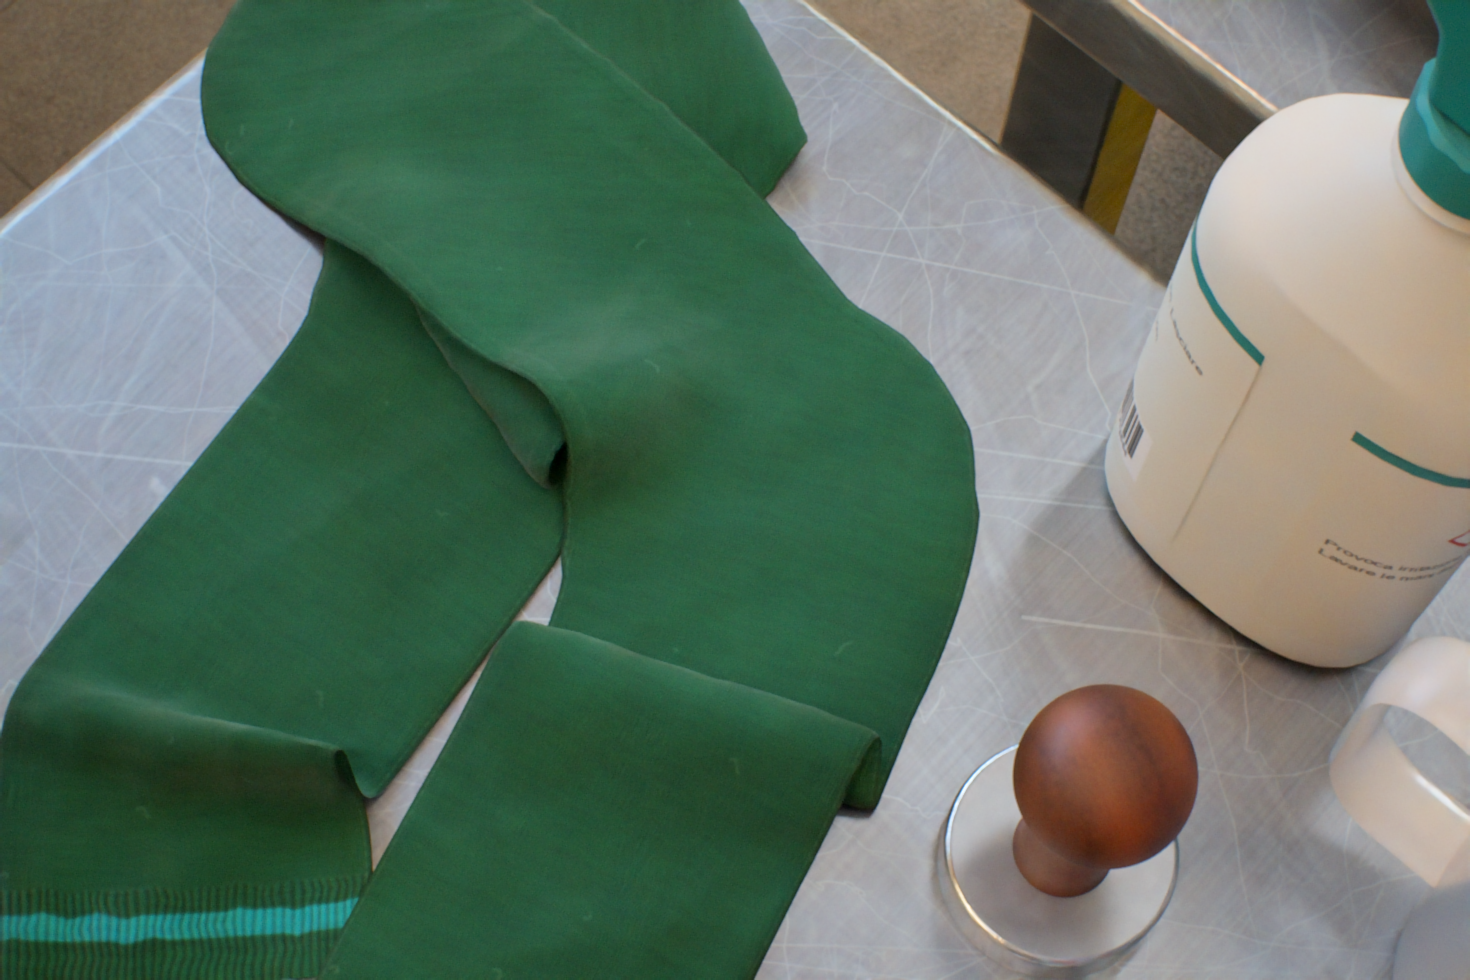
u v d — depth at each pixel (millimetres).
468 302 634
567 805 595
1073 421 646
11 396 635
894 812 601
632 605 617
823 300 654
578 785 596
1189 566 612
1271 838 602
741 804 592
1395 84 694
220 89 672
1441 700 508
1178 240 1711
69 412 634
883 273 661
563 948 581
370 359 641
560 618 615
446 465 630
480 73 674
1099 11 712
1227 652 622
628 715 594
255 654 607
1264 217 498
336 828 587
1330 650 604
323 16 683
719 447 635
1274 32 699
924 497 632
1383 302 482
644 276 651
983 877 579
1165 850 584
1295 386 515
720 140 668
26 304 646
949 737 609
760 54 673
